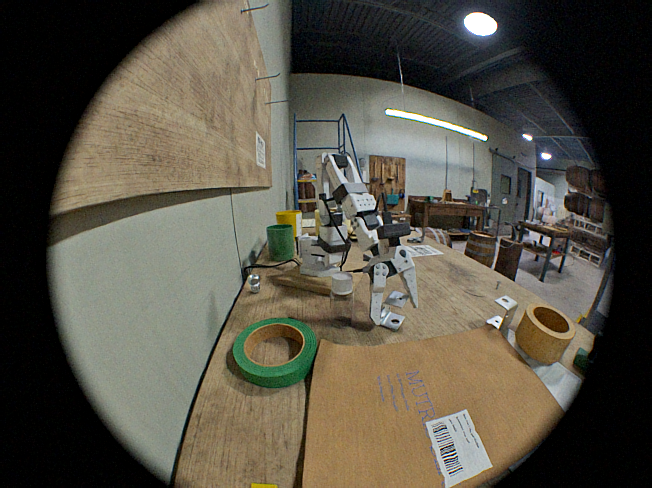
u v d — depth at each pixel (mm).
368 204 322
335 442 125
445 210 3382
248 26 293
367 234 295
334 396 176
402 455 104
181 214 229
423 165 3634
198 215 282
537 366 145
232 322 299
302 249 461
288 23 1542
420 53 3154
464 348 216
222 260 382
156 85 104
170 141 162
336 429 138
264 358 231
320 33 2716
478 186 3975
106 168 77
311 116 3047
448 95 4209
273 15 602
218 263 360
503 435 85
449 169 3735
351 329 290
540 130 4499
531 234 4886
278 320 276
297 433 136
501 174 3874
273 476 90
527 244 2230
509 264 1908
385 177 3597
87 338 61
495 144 3654
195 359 219
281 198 1752
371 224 313
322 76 2781
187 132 195
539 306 201
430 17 1697
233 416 145
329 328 294
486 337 225
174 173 182
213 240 342
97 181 71
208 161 275
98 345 70
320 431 136
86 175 58
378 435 129
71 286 55
